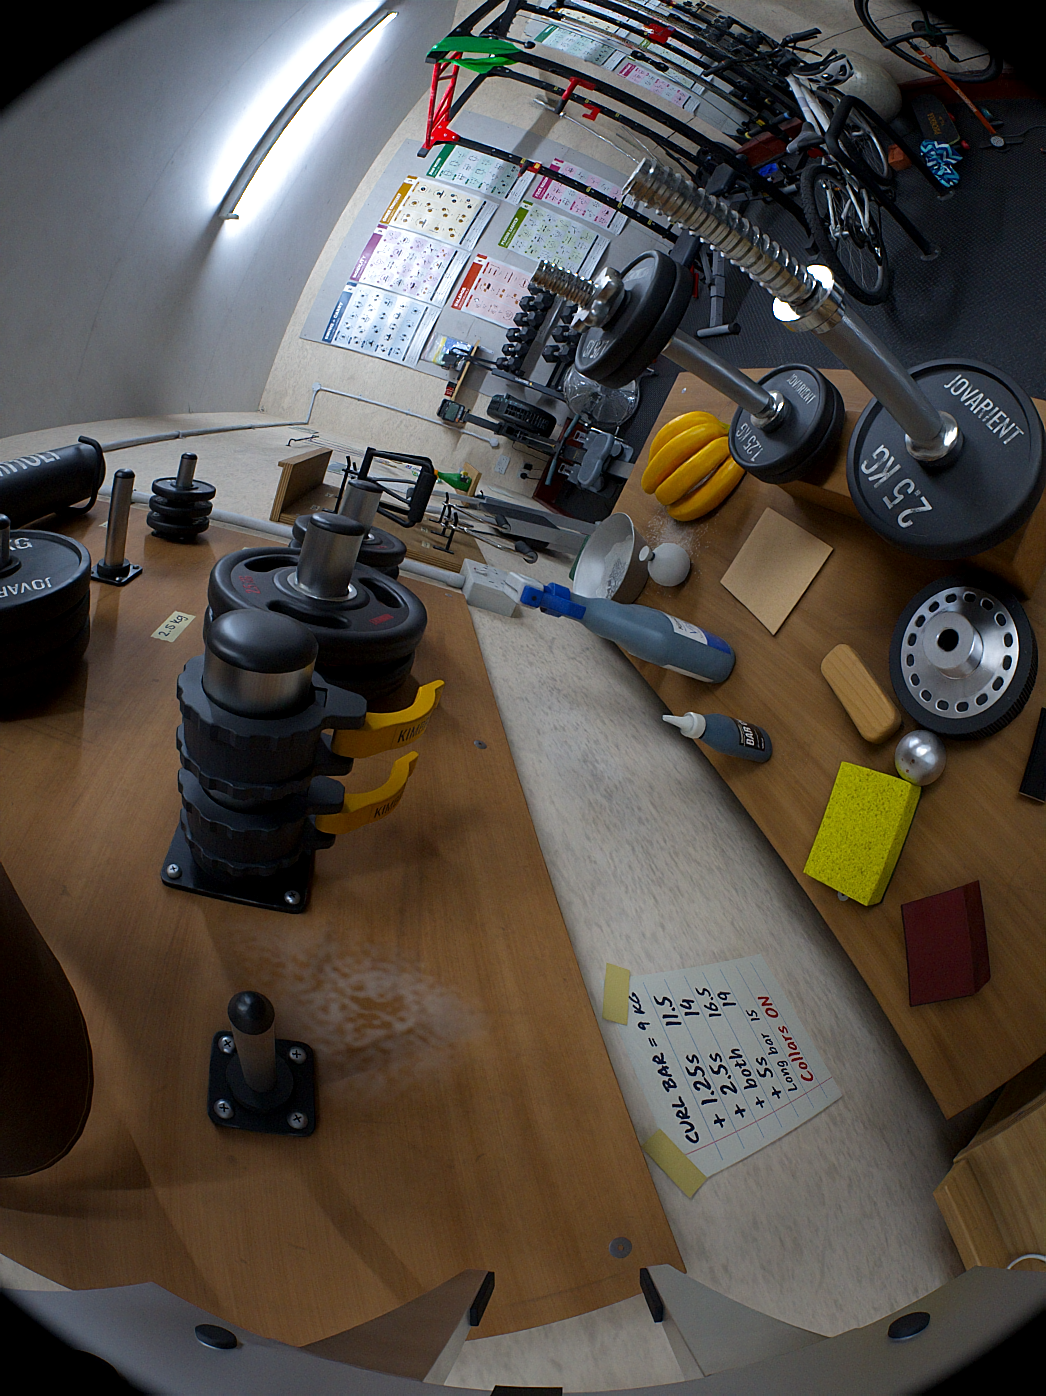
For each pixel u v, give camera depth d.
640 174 0.117
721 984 0.309
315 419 3.042
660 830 0.462
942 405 0.216
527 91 1.631
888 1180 0.161
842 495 0.356
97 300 0.725
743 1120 0.208
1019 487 0.167
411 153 1.929
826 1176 0.170
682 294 0.256
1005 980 0.188
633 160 2.131
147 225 0.685
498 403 2.974
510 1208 0.128
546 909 0.298
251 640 0.169
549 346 2.855
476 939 0.257
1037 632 0.226
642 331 0.273
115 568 0.380
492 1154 0.151
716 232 0.137
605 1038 0.244
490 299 2.802
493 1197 0.131
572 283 0.281
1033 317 0.554
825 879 0.336
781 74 0.484
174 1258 0.051
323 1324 0.053
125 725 0.259
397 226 2.310
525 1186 0.140
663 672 0.658
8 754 0.182
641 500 0.813
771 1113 0.214
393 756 0.368
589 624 0.505
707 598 0.604
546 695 0.622
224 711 0.168
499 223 2.450
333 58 0.570
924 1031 0.228
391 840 0.296
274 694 0.175
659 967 0.309
